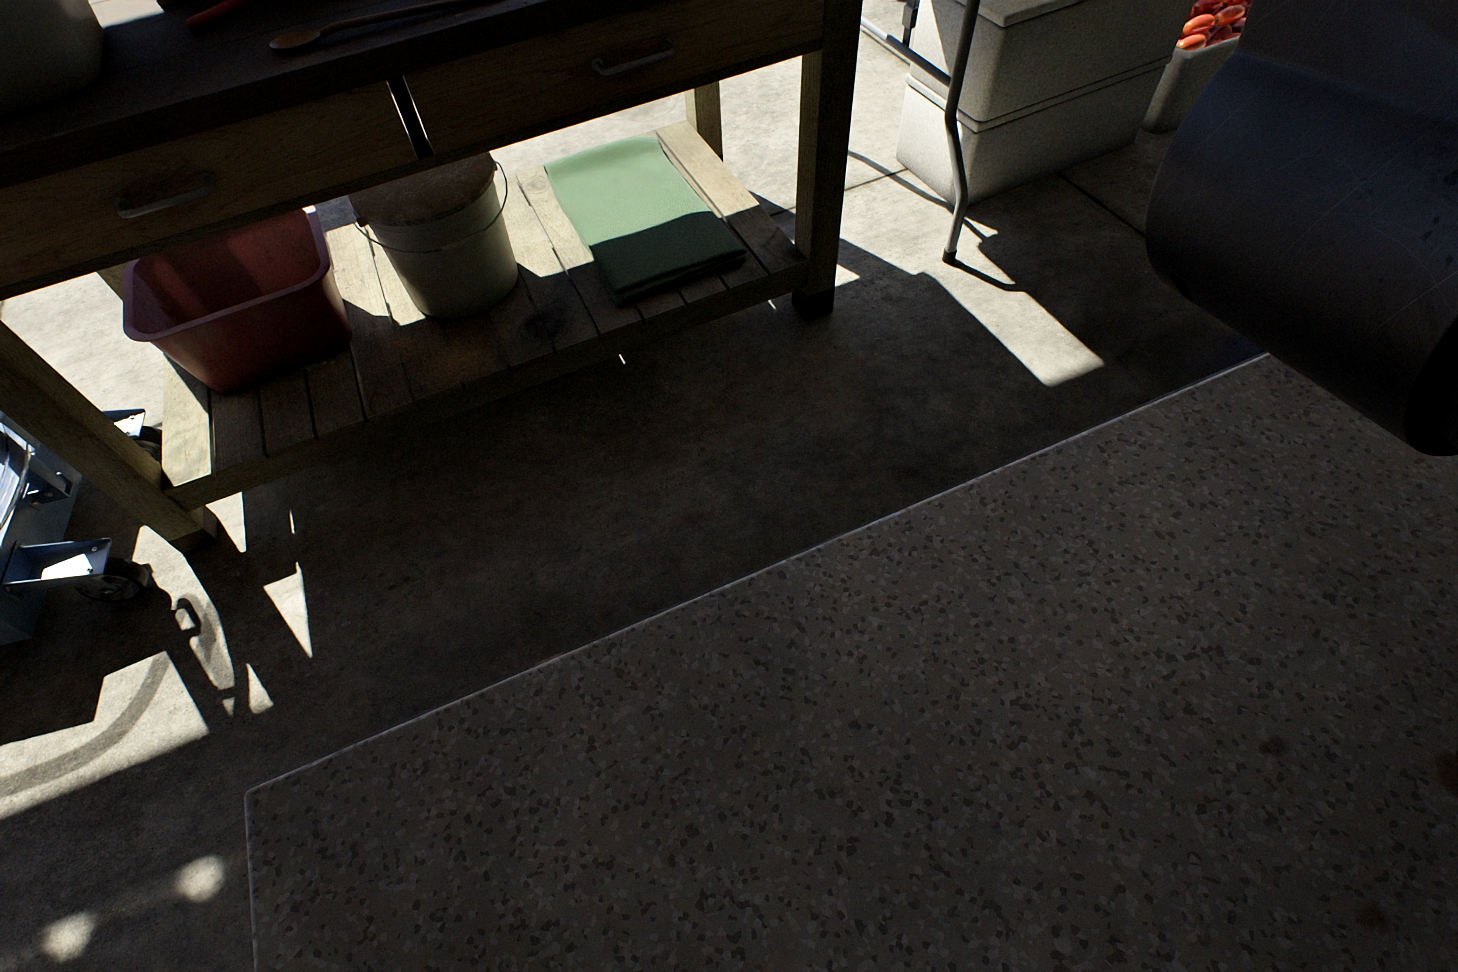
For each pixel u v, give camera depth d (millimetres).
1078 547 290
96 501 1551
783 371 1592
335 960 231
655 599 1303
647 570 1338
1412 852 222
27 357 1101
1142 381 1489
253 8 1042
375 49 936
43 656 1346
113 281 1581
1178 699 254
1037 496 305
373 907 239
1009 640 271
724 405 1551
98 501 1550
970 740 252
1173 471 307
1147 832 231
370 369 1461
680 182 1706
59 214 947
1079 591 280
